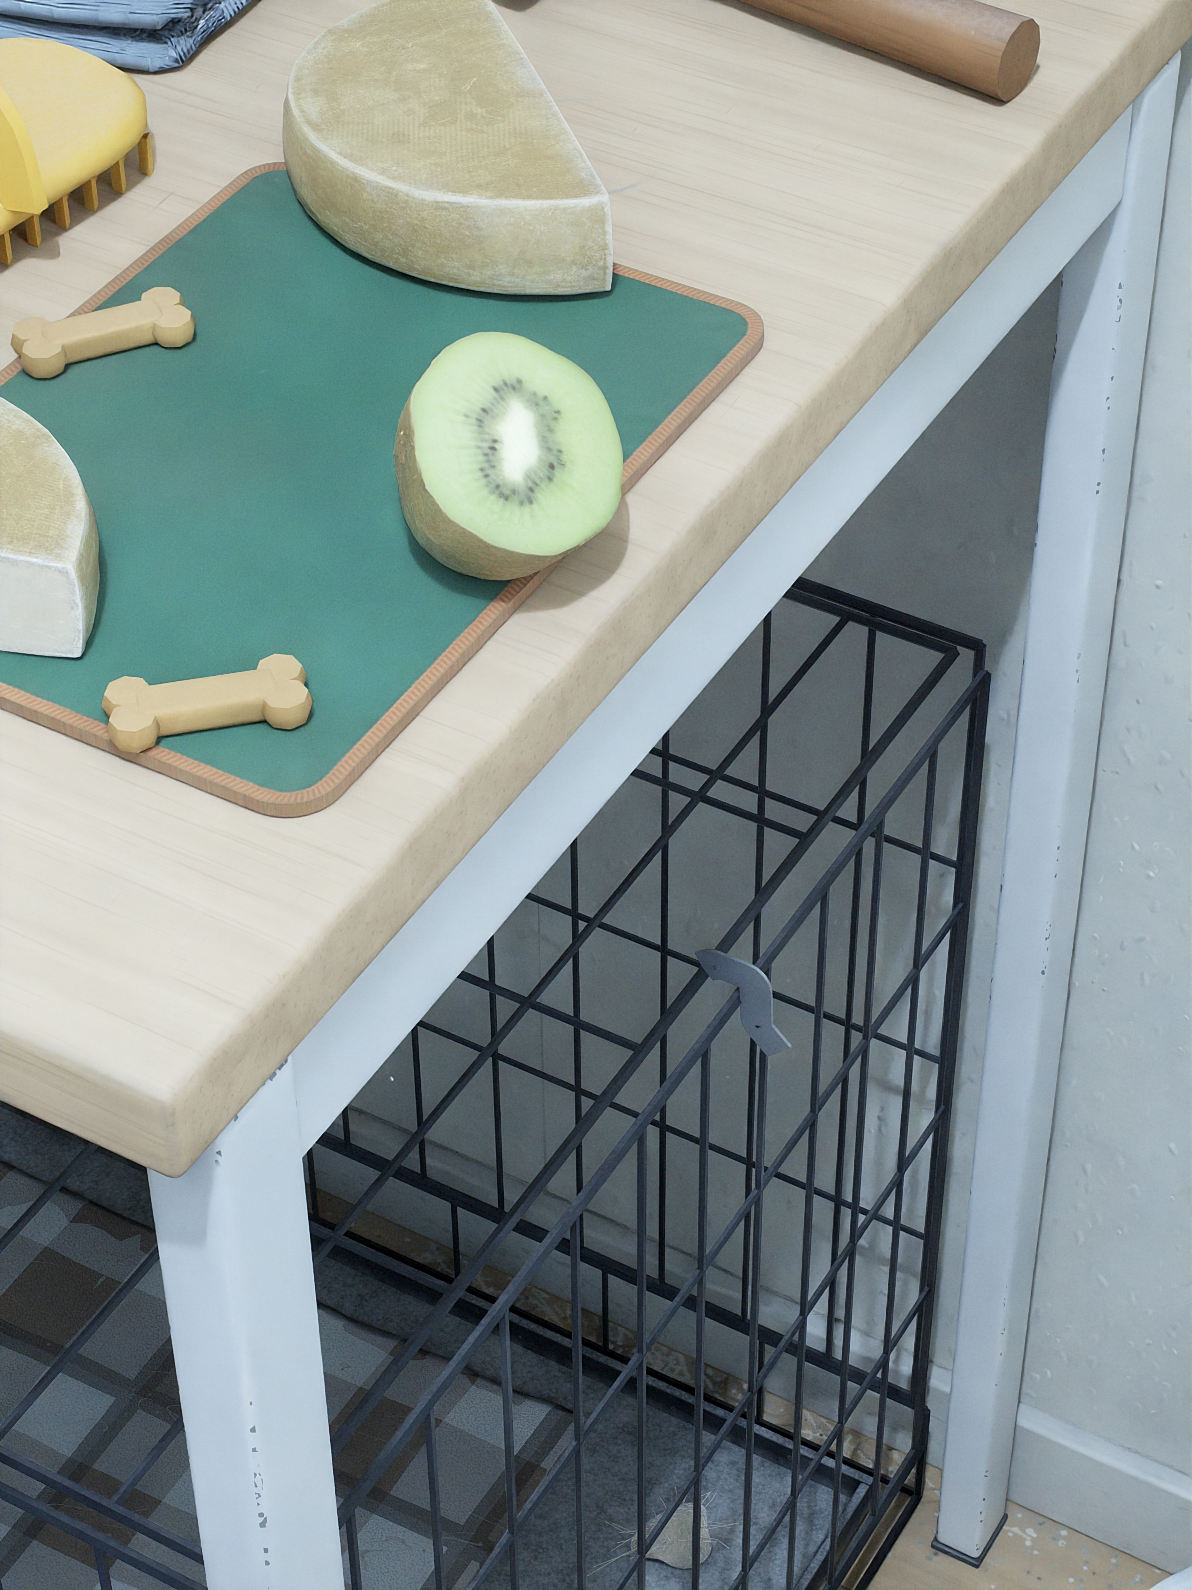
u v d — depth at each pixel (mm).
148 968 709
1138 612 1210
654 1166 1556
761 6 991
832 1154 1484
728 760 1166
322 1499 825
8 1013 700
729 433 847
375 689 768
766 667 1275
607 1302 1584
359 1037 761
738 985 1086
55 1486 944
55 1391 1580
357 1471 1538
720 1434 1240
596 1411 1109
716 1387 1599
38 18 974
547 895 1478
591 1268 1610
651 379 856
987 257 941
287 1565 820
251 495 822
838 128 953
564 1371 1595
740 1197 1536
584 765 822
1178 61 1037
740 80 973
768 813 1373
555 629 790
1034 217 977
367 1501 1526
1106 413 1099
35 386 856
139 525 814
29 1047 696
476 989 1545
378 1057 773
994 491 1211
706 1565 1514
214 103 966
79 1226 1657
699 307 880
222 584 797
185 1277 749
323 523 814
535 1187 1022
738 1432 1555
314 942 716
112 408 849
